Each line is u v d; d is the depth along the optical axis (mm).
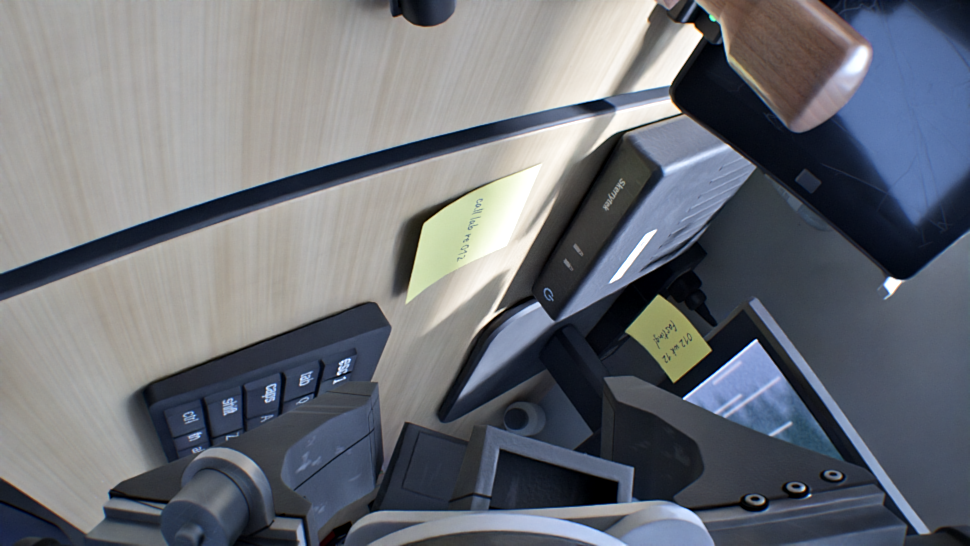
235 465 93
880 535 85
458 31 203
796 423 334
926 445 517
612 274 437
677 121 359
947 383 485
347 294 313
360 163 244
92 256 184
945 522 519
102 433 270
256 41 157
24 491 264
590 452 536
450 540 66
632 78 302
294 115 191
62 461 265
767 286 639
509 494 93
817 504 93
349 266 292
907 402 525
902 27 219
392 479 164
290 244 248
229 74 161
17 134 128
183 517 81
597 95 296
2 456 229
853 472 101
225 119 173
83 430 256
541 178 337
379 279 321
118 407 261
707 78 282
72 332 200
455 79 225
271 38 160
